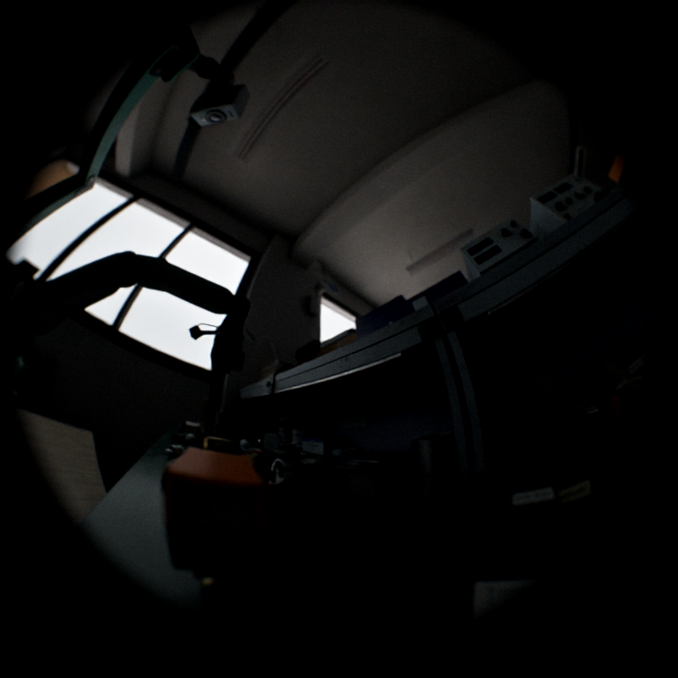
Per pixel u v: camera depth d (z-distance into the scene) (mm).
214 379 240
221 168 1183
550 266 116
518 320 321
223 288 325
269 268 1760
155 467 115
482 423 331
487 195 1363
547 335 244
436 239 2193
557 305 225
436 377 522
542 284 131
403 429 525
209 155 990
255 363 1223
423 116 761
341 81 534
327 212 1734
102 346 388
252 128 730
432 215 1860
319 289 1976
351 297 3128
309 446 629
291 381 554
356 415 703
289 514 128
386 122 912
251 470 76
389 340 341
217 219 1533
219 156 1047
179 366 836
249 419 945
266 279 1666
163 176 928
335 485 194
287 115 834
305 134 1053
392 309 888
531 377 258
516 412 259
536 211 161
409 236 2203
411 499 122
